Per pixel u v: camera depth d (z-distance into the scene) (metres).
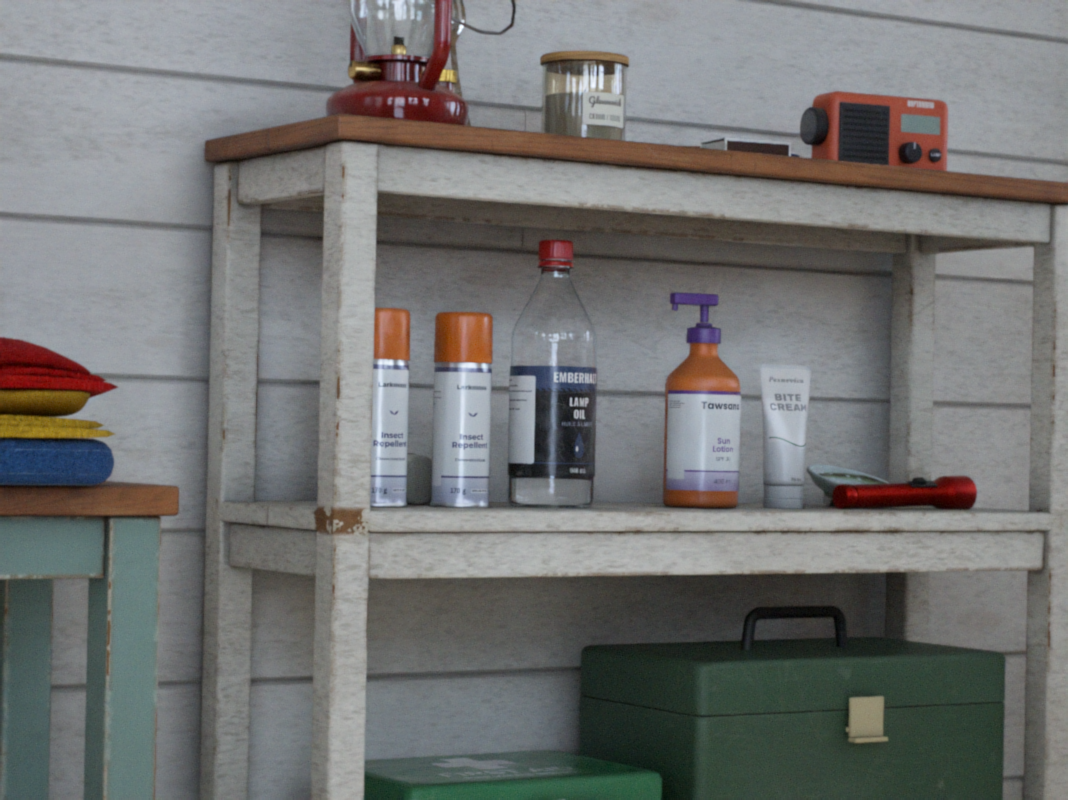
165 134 2.383
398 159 2.207
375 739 2.500
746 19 2.735
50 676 2.259
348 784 2.173
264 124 2.437
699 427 2.459
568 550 2.299
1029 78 2.947
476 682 2.560
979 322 2.907
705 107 2.707
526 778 2.320
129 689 2.056
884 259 2.834
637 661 2.480
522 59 2.588
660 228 2.620
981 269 2.908
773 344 2.754
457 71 2.482
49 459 1.976
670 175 2.357
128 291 2.364
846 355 2.806
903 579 2.782
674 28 2.686
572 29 2.619
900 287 2.799
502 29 2.575
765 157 2.393
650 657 2.465
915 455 2.786
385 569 2.201
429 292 2.531
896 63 2.843
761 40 2.746
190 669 2.397
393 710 2.510
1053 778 2.595
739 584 2.731
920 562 2.514
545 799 2.312
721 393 2.462
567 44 2.616
